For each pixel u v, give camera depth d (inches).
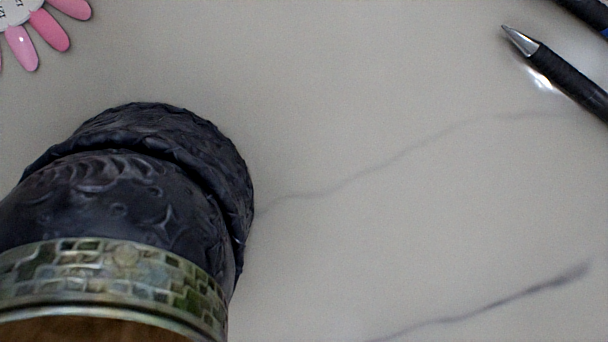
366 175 9.40
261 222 9.63
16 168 9.09
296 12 8.40
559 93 9.03
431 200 9.62
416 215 9.71
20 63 8.45
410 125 9.12
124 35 8.41
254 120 8.97
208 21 8.39
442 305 10.41
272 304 10.24
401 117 9.06
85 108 8.79
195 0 8.27
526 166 9.47
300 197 9.50
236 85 8.76
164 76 8.66
